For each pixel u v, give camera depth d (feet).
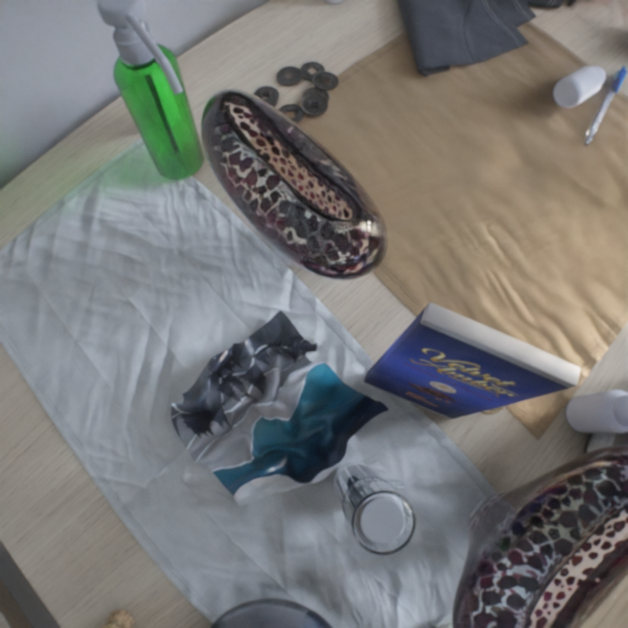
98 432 1.118
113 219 1.276
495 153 1.332
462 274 1.227
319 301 1.208
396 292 1.214
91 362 1.165
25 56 1.139
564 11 1.520
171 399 1.141
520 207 1.283
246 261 1.238
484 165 1.320
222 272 1.230
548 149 1.340
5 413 1.131
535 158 1.330
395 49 1.445
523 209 1.281
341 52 1.443
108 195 1.297
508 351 0.609
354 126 1.355
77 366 1.163
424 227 1.264
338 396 1.128
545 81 1.417
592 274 1.228
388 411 1.127
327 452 1.102
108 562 1.034
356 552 1.042
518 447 1.107
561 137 1.354
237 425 1.103
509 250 1.246
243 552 1.042
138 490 1.079
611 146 1.349
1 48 1.074
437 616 0.997
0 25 1.031
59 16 1.122
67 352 1.173
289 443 1.100
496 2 1.496
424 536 1.042
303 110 1.352
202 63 1.434
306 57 1.436
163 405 1.137
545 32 1.483
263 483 1.047
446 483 1.084
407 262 1.236
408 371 0.881
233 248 1.248
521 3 1.497
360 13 1.497
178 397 1.142
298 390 1.101
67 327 1.190
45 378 1.154
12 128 1.281
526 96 1.397
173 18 1.403
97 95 1.433
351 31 1.471
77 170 1.326
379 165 1.317
